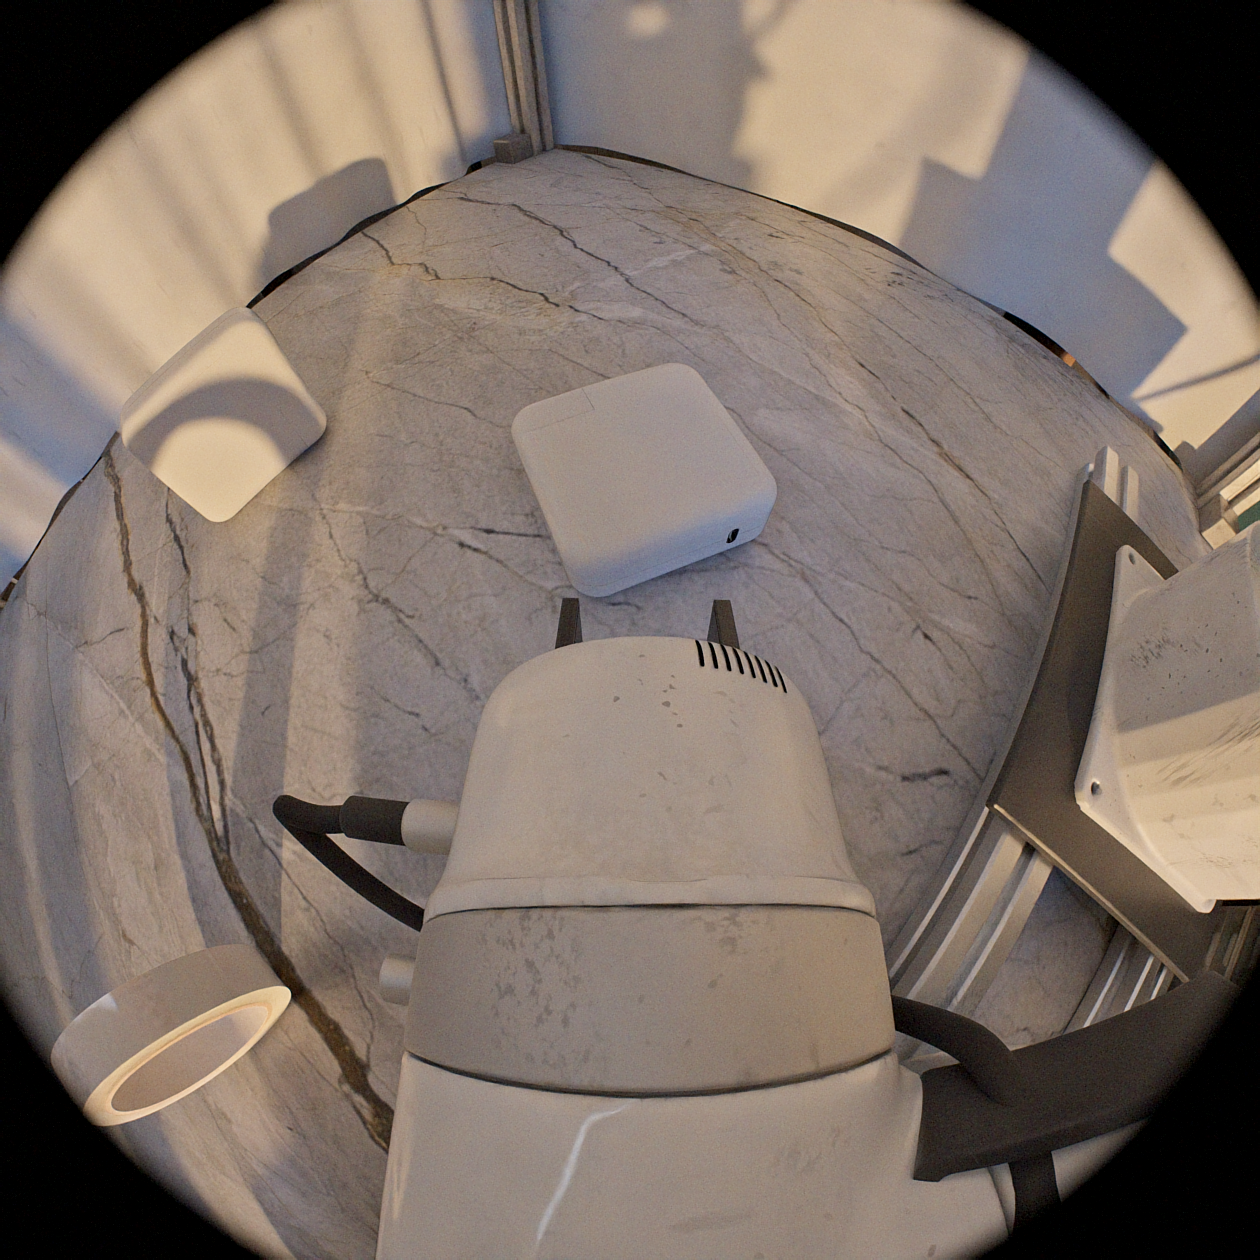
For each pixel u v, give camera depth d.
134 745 0.176
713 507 0.171
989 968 0.114
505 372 0.239
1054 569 0.194
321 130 0.234
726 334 0.246
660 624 0.189
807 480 0.211
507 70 0.276
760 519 0.180
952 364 0.242
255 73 0.144
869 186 0.264
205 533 0.215
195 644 0.193
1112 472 0.180
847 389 0.231
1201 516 0.203
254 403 0.183
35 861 0.149
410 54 0.214
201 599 0.201
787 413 0.225
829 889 0.054
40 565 0.221
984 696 0.175
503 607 0.194
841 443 0.218
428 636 0.190
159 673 0.188
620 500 0.173
